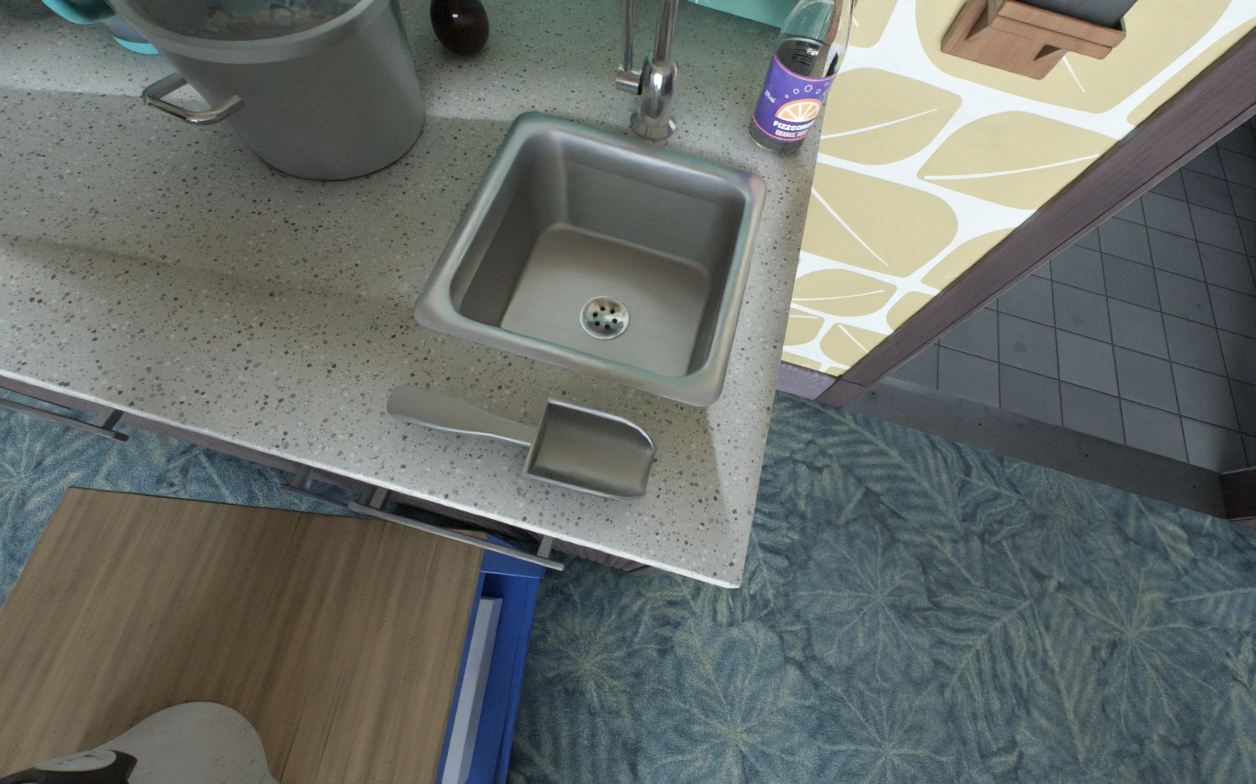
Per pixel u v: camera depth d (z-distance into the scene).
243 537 0.474
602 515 0.349
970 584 1.266
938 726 1.135
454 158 0.456
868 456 1.371
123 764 0.328
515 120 0.480
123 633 0.436
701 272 0.601
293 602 0.458
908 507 1.327
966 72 0.581
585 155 0.500
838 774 1.079
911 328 1.013
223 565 0.464
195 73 0.334
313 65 0.337
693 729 1.083
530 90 0.500
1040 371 1.539
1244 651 1.275
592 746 1.052
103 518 0.468
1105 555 1.334
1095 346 1.599
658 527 0.350
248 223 0.408
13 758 0.397
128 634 0.436
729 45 0.559
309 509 1.169
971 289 0.872
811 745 1.095
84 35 0.466
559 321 0.556
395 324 0.387
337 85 0.357
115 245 0.388
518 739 1.043
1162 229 1.840
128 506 0.474
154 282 0.380
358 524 0.489
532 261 0.582
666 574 1.198
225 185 0.419
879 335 1.086
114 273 0.379
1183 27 0.495
